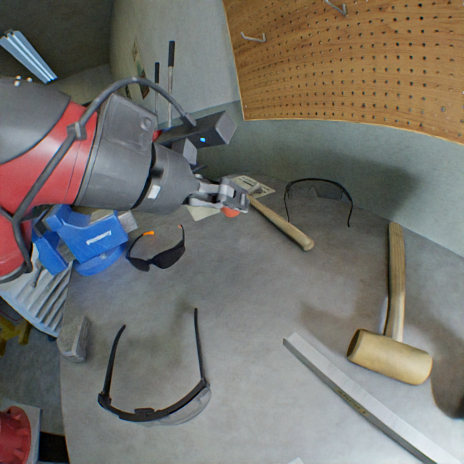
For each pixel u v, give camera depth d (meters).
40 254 0.342
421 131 0.218
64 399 0.168
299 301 0.267
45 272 0.961
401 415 0.101
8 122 0.057
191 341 0.246
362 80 0.264
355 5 0.167
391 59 0.191
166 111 1.366
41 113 0.072
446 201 0.234
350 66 0.266
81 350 0.226
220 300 0.298
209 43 0.584
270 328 0.242
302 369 0.187
